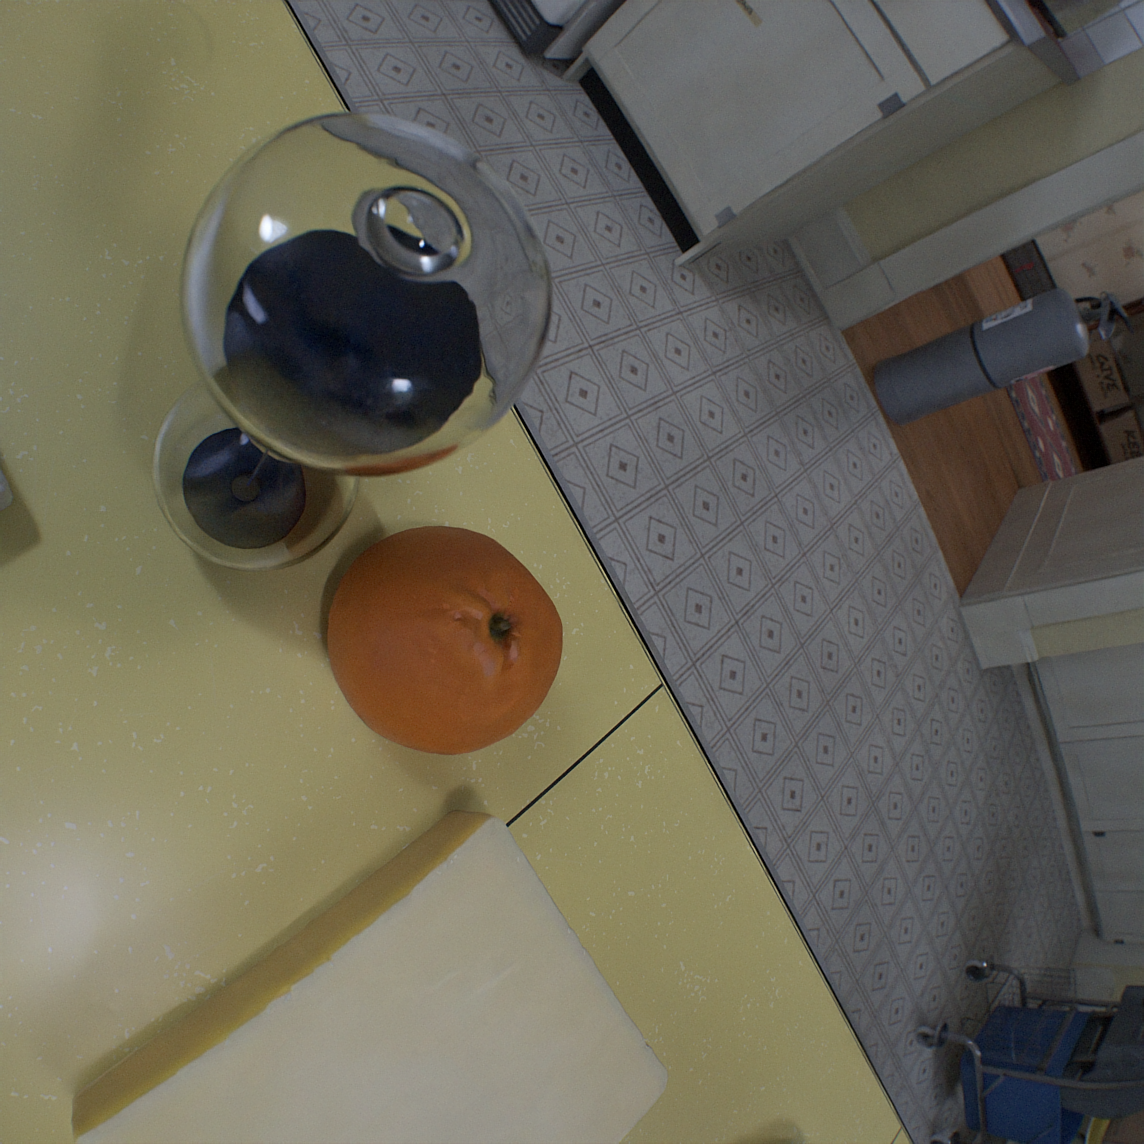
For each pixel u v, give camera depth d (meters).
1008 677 2.198
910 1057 1.536
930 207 1.569
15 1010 0.116
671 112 1.300
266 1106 0.125
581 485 1.236
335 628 0.161
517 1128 0.158
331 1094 0.134
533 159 1.331
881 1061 1.460
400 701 0.155
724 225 1.376
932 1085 1.585
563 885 0.211
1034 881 2.134
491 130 1.280
